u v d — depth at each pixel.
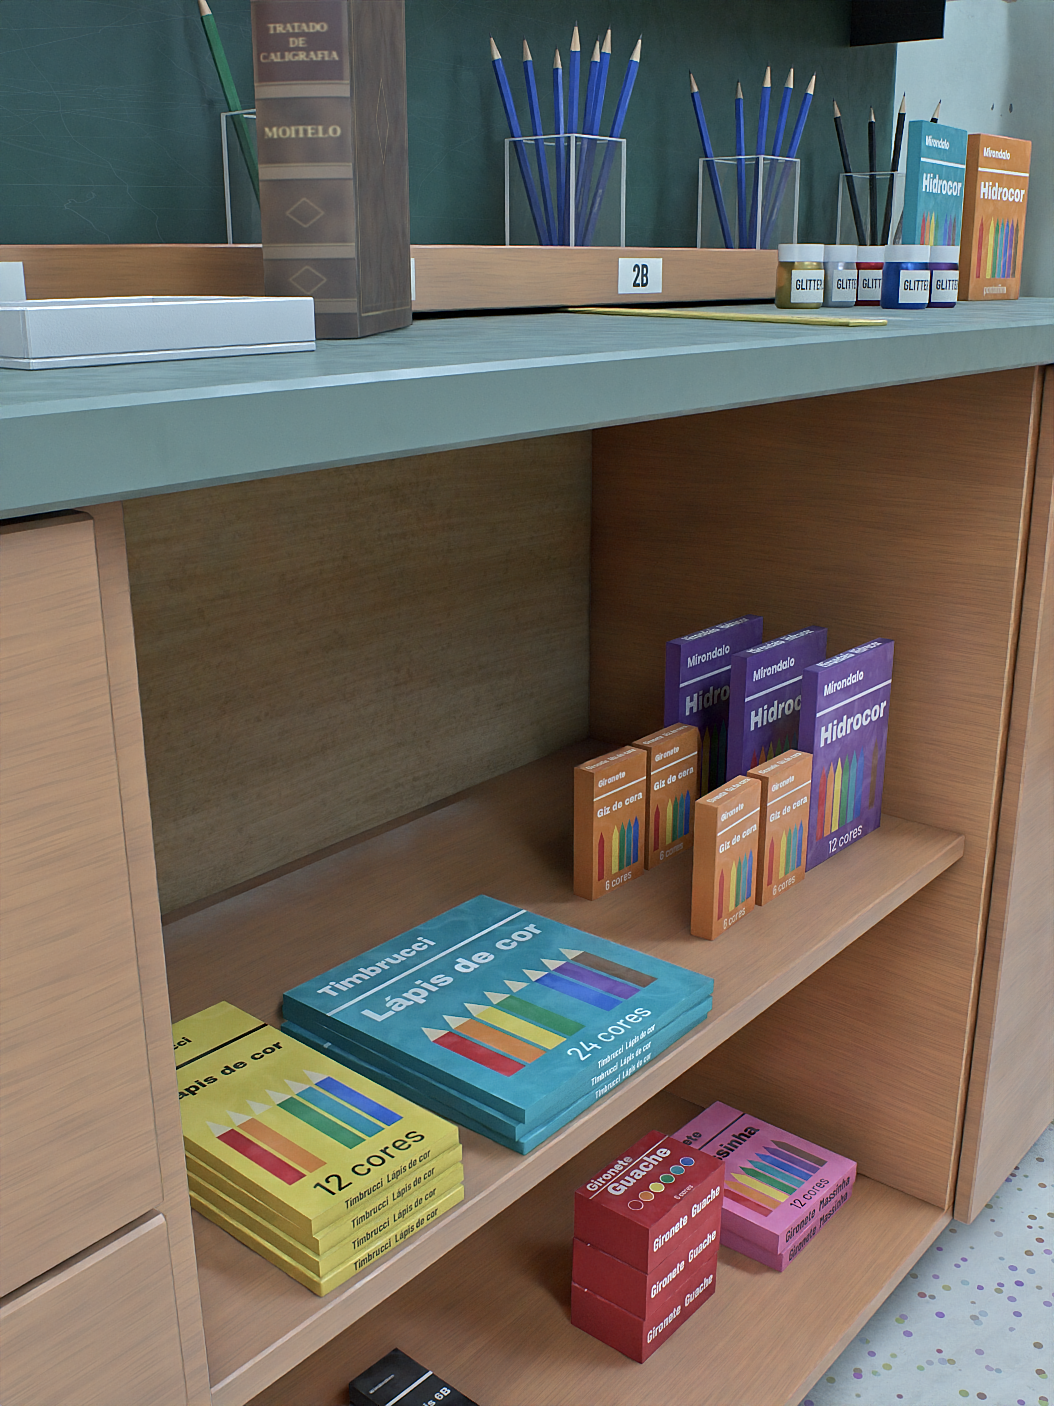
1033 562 1.053
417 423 0.484
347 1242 0.633
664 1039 0.815
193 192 0.914
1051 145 2.071
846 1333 1.091
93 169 0.855
